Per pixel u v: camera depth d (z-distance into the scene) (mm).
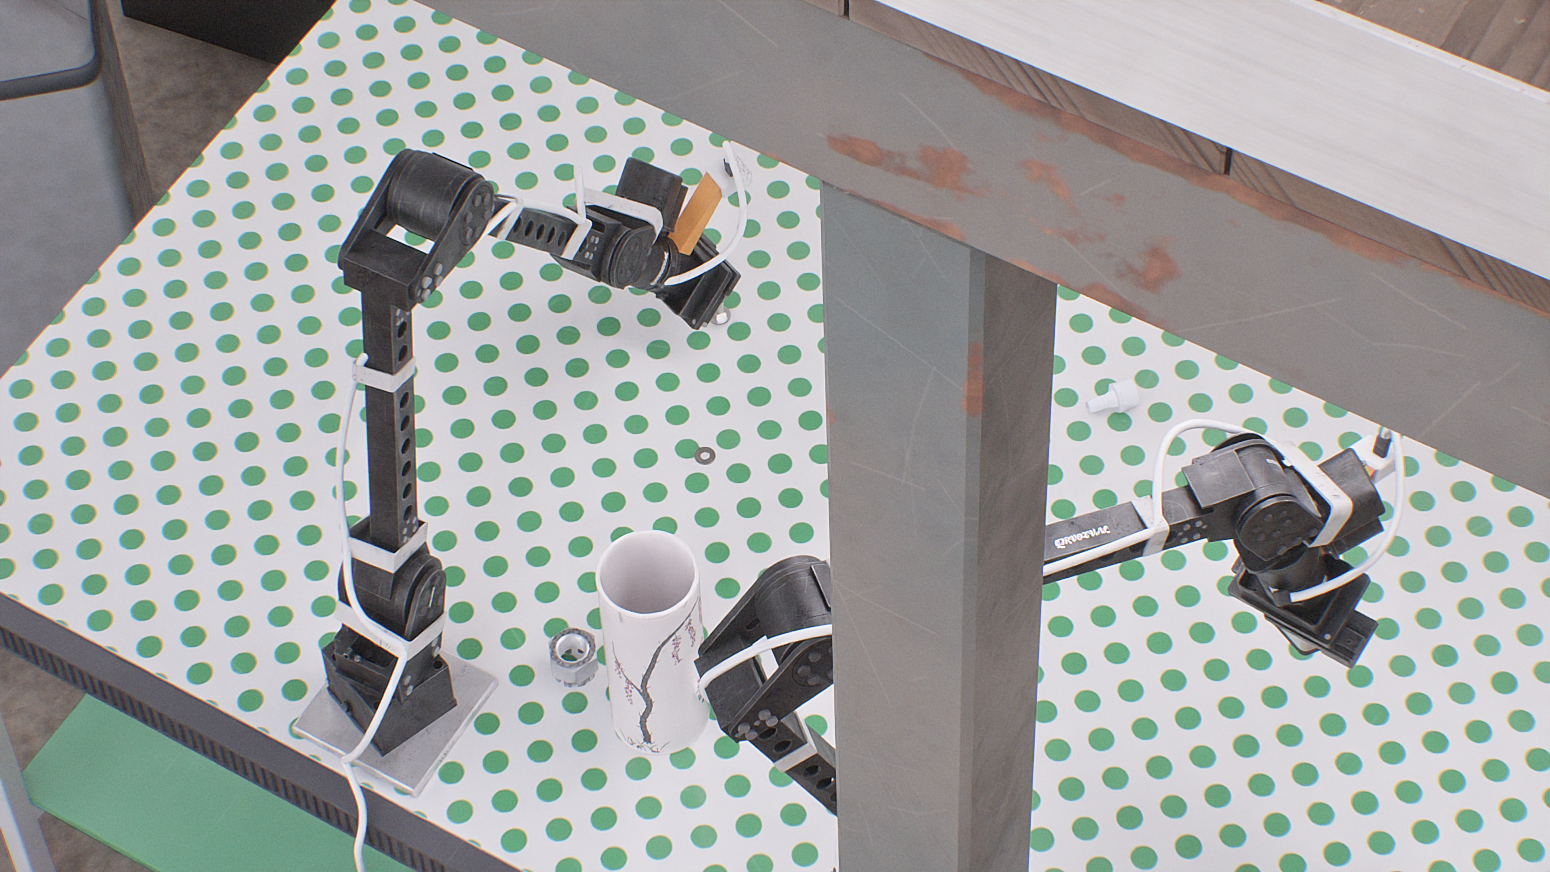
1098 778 3294
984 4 1591
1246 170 1603
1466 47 1618
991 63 1649
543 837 3272
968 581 1988
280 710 3368
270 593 3453
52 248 4282
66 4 4059
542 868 3252
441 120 3837
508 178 3782
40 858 4006
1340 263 1619
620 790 3301
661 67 1799
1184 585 3427
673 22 1767
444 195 3012
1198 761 3303
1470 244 1527
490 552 3476
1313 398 3565
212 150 3819
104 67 4191
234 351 3644
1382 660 3367
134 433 3581
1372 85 1492
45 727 4267
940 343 1841
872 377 1896
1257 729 3323
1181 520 2796
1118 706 3343
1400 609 3402
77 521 3514
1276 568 2877
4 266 4287
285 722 3359
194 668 3401
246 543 3491
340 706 3352
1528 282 1553
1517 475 1654
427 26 3926
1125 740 3319
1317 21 1483
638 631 3172
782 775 3306
